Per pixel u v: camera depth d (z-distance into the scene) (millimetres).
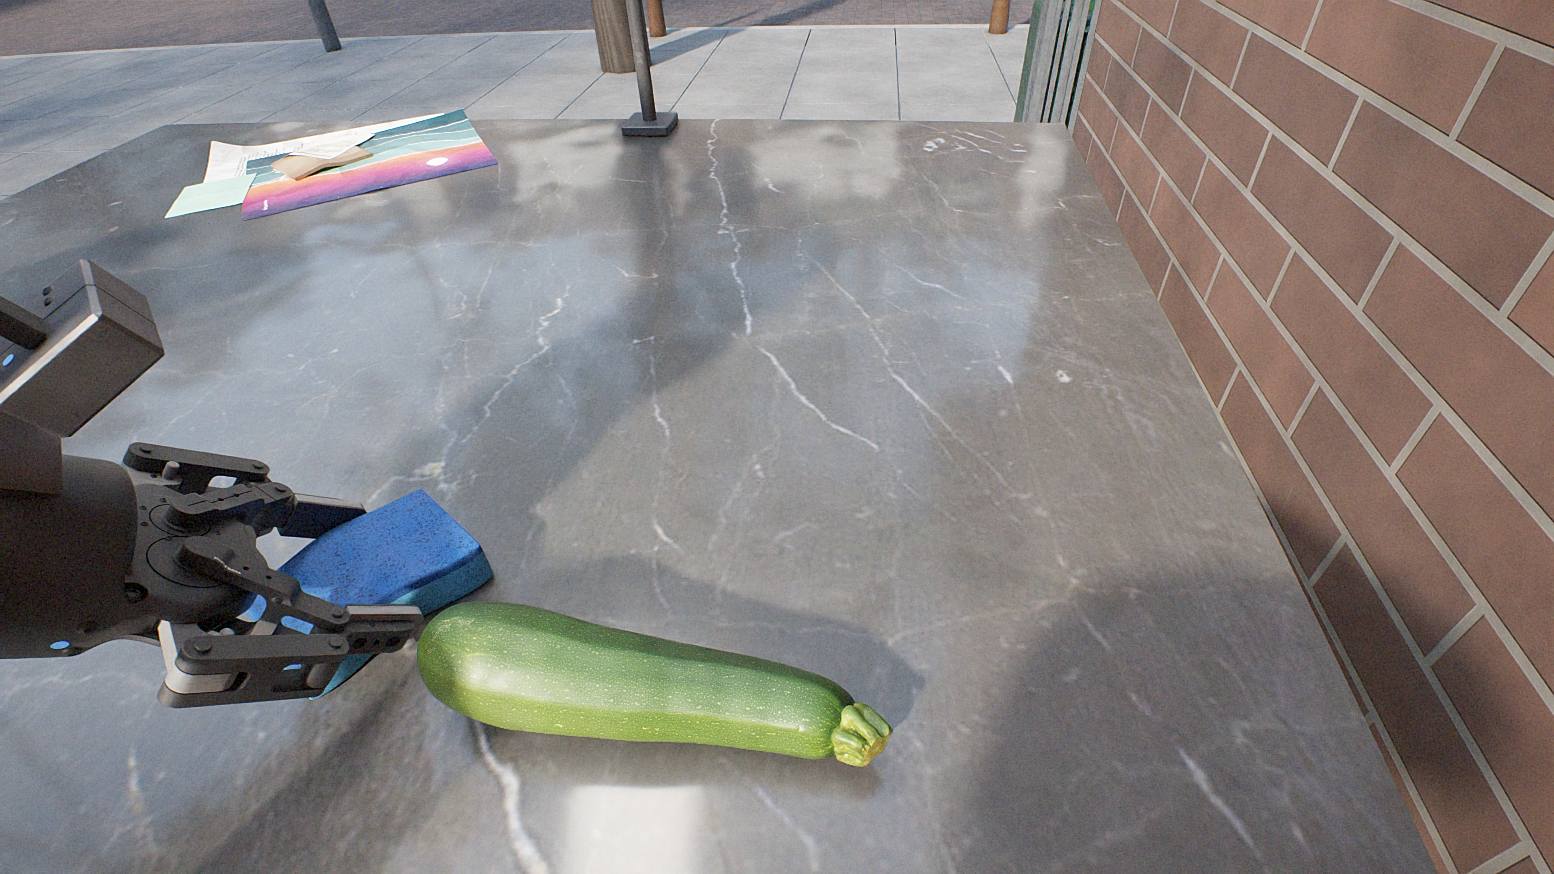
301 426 486
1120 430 452
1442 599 431
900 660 336
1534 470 374
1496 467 398
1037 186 743
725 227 694
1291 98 617
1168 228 867
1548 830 351
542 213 736
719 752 306
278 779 302
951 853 273
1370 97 515
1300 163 601
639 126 897
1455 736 414
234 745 314
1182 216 829
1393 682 468
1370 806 277
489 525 410
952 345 529
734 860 274
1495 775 385
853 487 423
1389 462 484
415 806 292
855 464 438
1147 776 291
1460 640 416
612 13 4178
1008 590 364
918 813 284
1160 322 543
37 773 306
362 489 437
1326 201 564
